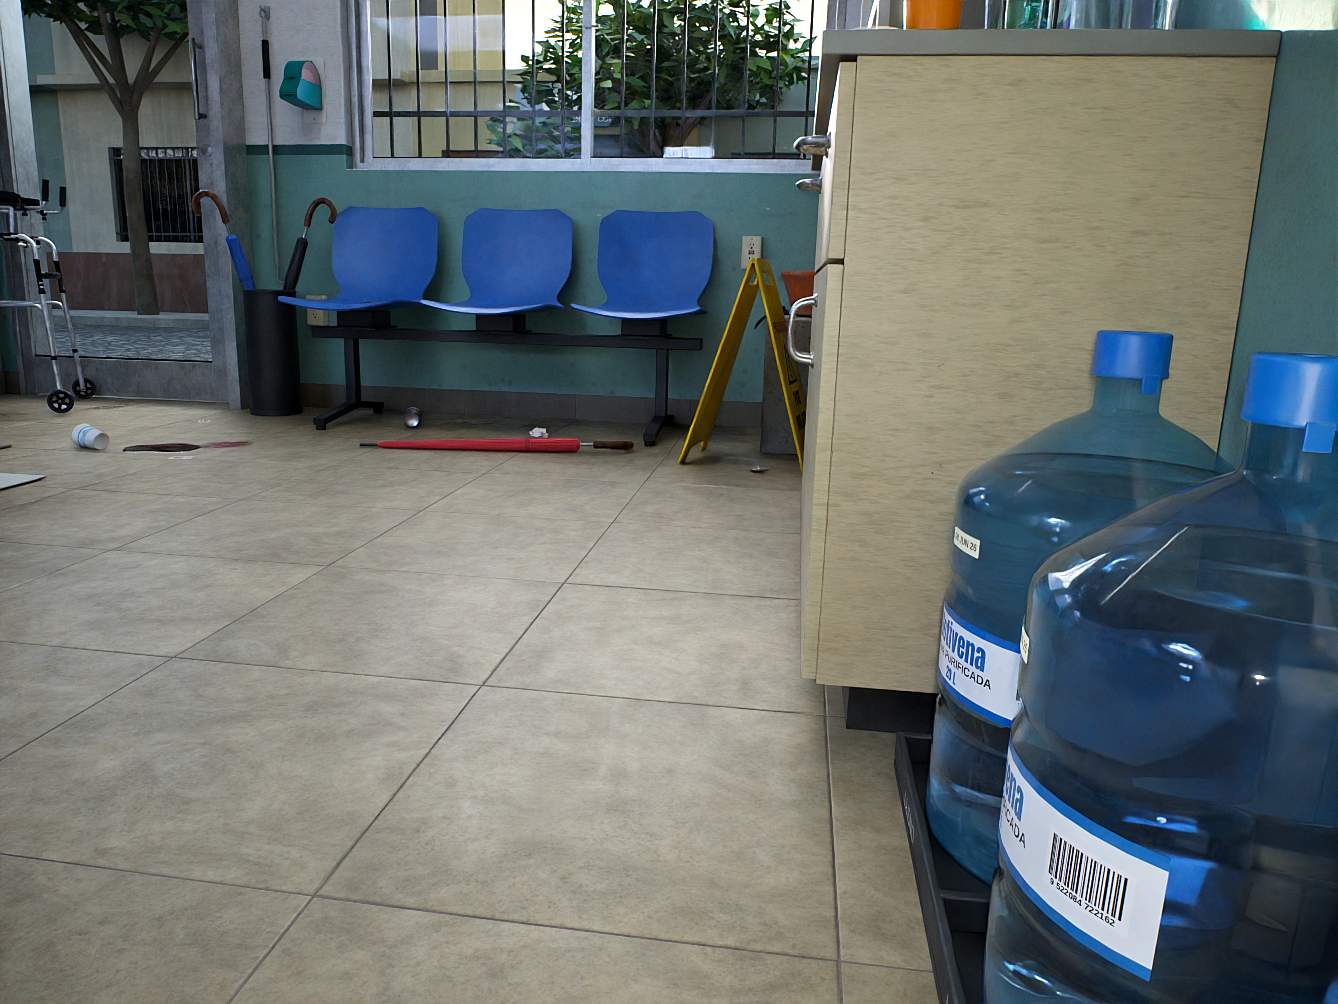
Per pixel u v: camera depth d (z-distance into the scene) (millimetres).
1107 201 973
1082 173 971
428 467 2732
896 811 991
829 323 1043
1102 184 970
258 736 1115
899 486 1069
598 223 3585
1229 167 949
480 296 3583
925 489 1065
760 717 1200
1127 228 976
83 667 1293
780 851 915
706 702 1240
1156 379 782
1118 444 1024
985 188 988
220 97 3534
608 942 782
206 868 863
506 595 1641
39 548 1839
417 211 3623
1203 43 924
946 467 1057
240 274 3534
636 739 1134
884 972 754
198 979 725
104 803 963
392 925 795
